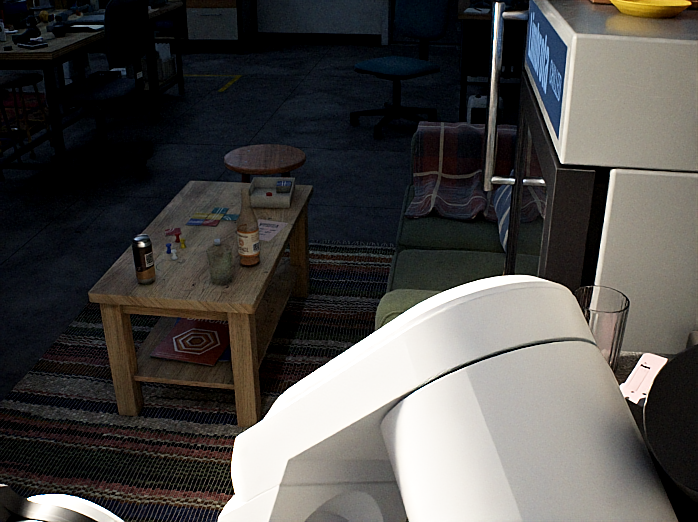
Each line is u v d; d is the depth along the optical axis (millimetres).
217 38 7282
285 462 219
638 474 178
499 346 187
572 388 184
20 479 1987
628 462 179
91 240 3410
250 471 228
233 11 7151
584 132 846
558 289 203
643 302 927
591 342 203
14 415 2240
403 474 195
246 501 227
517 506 170
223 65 6870
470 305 193
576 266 918
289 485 222
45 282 3038
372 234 3472
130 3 3853
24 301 2893
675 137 835
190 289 2080
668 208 871
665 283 912
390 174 4198
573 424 178
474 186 2706
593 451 175
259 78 6363
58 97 3950
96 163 4388
